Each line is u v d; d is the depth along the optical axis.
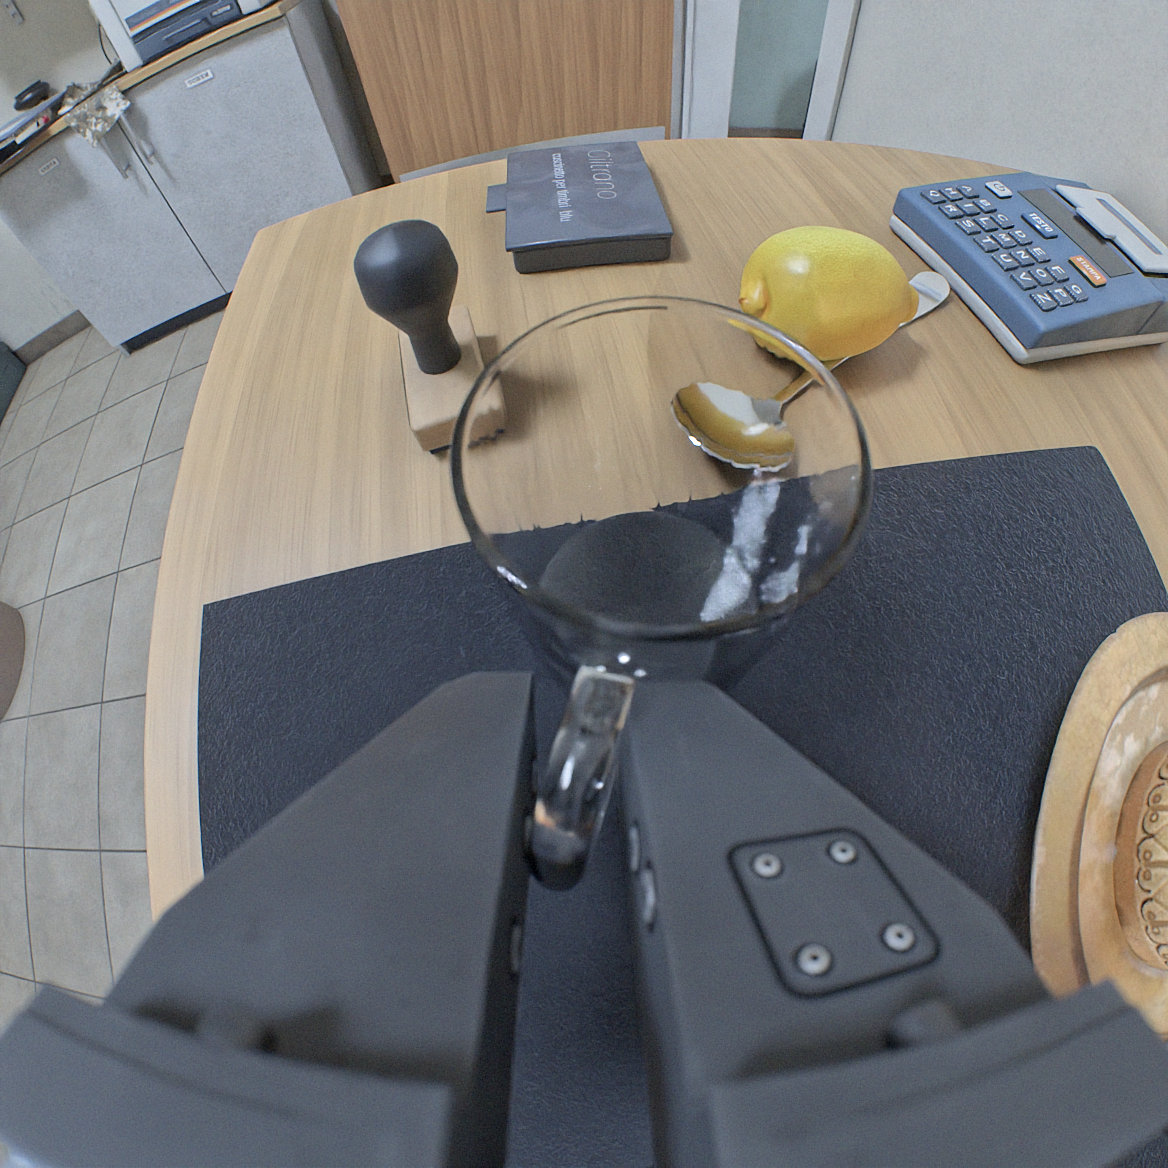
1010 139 0.347
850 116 0.574
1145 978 0.081
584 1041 0.113
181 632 0.164
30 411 1.369
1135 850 0.088
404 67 0.949
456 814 0.058
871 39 0.448
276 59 0.747
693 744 0.073
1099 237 0.169
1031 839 0.121
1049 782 0.097
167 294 1.220
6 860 0.799
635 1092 0.107
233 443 0.193
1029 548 0.154
